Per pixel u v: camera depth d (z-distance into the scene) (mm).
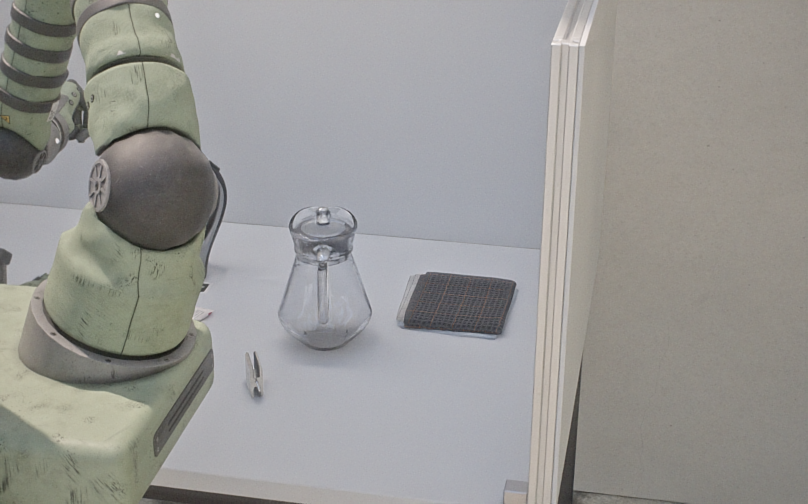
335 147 2342
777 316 2681
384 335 2036
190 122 1279
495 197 2322
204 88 2344
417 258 2304
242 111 2348
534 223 2328
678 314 2721
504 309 2078
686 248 2658
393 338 2027
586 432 2879
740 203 2597
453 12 2199
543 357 1519
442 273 2205
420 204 2356
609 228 2671
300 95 2314
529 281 2221
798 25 2435
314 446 1743
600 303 2744
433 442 1755
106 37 1287
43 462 1186
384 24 2231
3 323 1394
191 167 1239
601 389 2828
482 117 2265
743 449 2822
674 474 2880
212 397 1857
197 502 1717
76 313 1263
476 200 2331
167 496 1723
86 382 1278
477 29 2203
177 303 1279
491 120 2264
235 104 2345
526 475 1685
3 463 1194
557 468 1577
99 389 1269
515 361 1963
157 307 1264
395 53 2248
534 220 2325
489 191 2319
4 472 1198
